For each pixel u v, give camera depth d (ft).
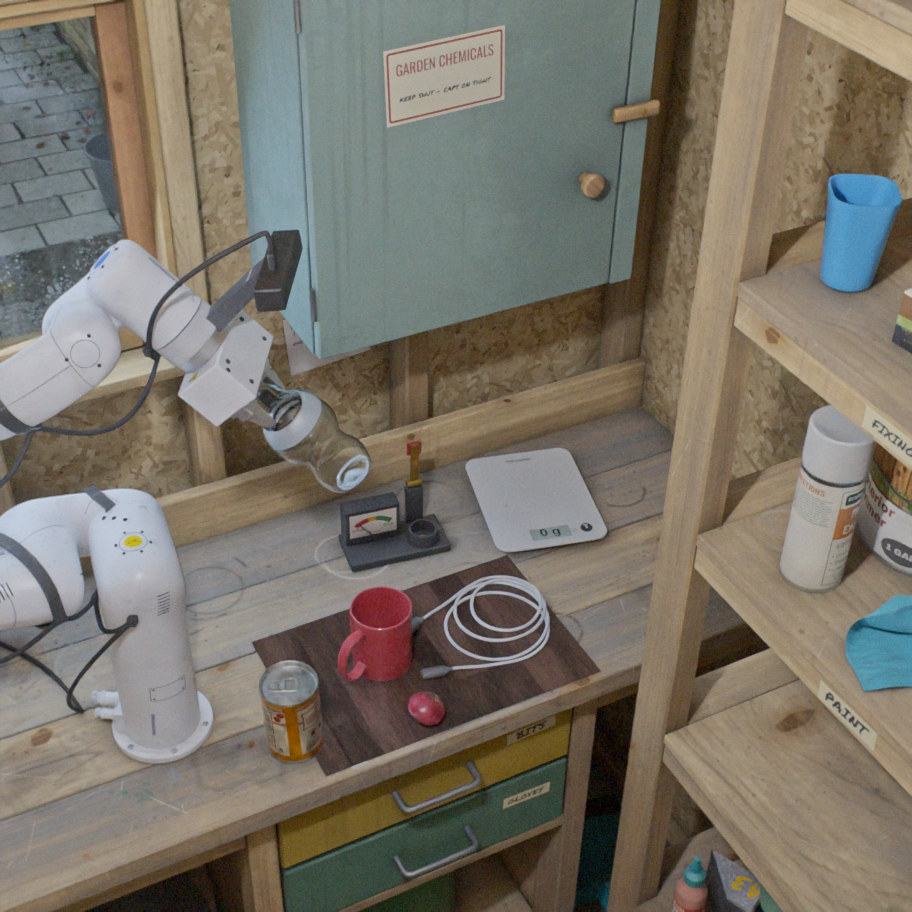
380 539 6.788
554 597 6.554
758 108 4.177
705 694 6.050
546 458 7.283
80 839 5.455
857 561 5.079
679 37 6.531
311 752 5.756
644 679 5.880
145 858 5.416
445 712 5.984
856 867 5.365
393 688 6.087
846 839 5.466
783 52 4.064
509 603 6.511
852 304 4.421
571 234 5.925
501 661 6.222
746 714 5.962
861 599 4.924
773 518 5.261
